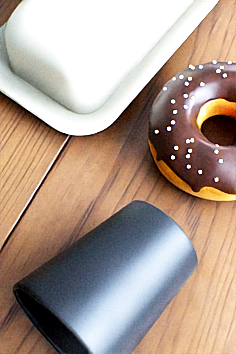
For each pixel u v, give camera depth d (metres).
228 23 0.523
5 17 0.533
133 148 0.482
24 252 0.454
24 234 0.459
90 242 0.391
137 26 0.466
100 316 0.362
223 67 0.461
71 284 0.367
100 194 0.469
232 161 0.431
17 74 0.500
